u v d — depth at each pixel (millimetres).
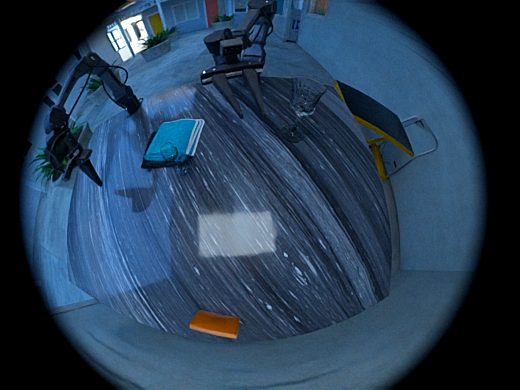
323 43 1492
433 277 405
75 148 178
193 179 394
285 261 343
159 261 330
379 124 638
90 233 328
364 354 234
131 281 302
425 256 619
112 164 411
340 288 319
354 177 409
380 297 296
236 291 320
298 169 408
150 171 401
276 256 347
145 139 438
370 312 541
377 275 322
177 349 395
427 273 514
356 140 455
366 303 296
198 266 334
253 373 291
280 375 267
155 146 386
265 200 383
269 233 361
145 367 188
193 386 175
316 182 400
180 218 365
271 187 392
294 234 361
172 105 487
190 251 344
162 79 1737
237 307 307
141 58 2745
